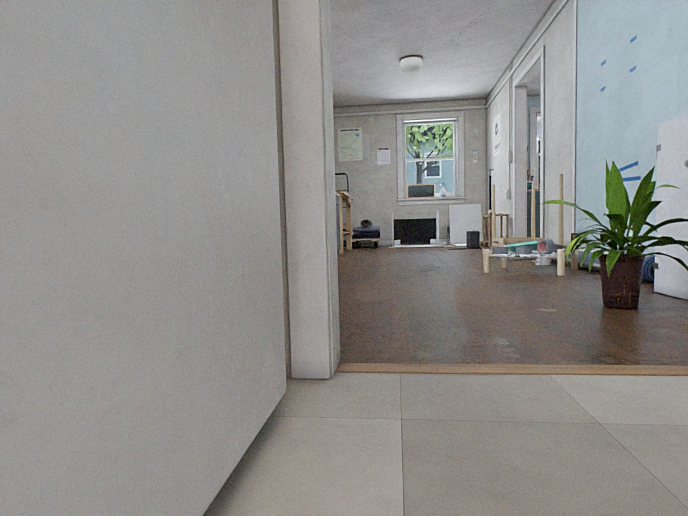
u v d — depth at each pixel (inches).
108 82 11.66
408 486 21.45
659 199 75.19
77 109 10.50
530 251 115.14
